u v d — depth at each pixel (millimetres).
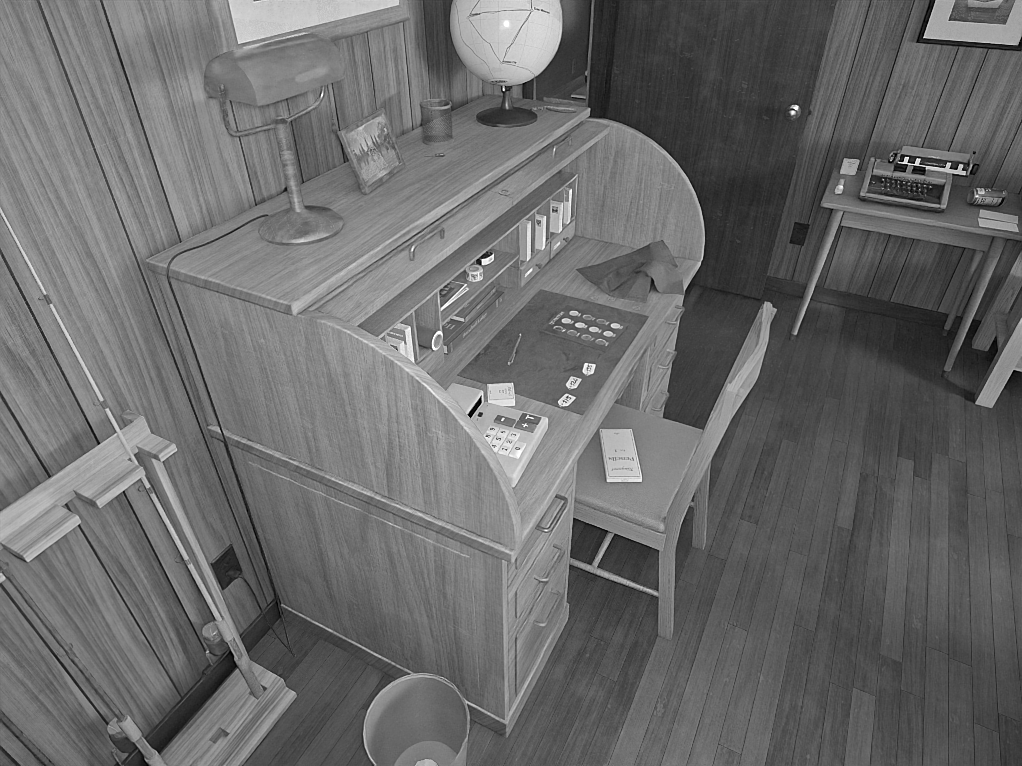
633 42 3019
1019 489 2368
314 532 1568
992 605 1994
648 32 2968
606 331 1786
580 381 1619
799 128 2897
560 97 3672
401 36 1743
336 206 1438
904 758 1651
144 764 1629
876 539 2193
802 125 2886
